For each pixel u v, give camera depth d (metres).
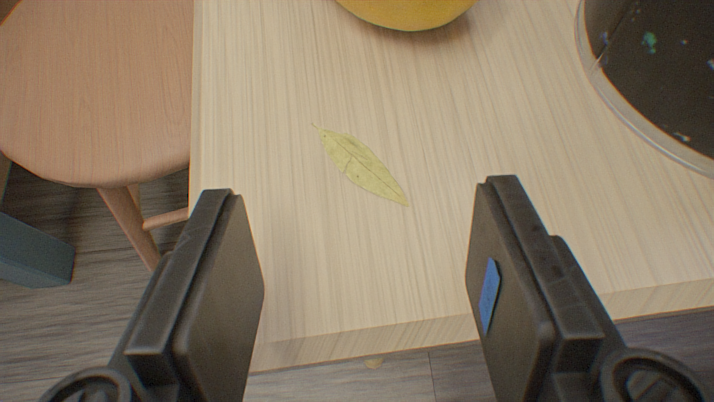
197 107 0.138
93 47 0.458
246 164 0.126
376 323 0.106
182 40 0.453
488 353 0.085
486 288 0.083
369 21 0.132
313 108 0.133
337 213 0.118
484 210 0.083
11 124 0.422
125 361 0.066
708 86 0.098
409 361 0.594
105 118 0.418
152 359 0.058
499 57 0.136
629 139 0.121
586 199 0.115
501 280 0.074
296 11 0.149
